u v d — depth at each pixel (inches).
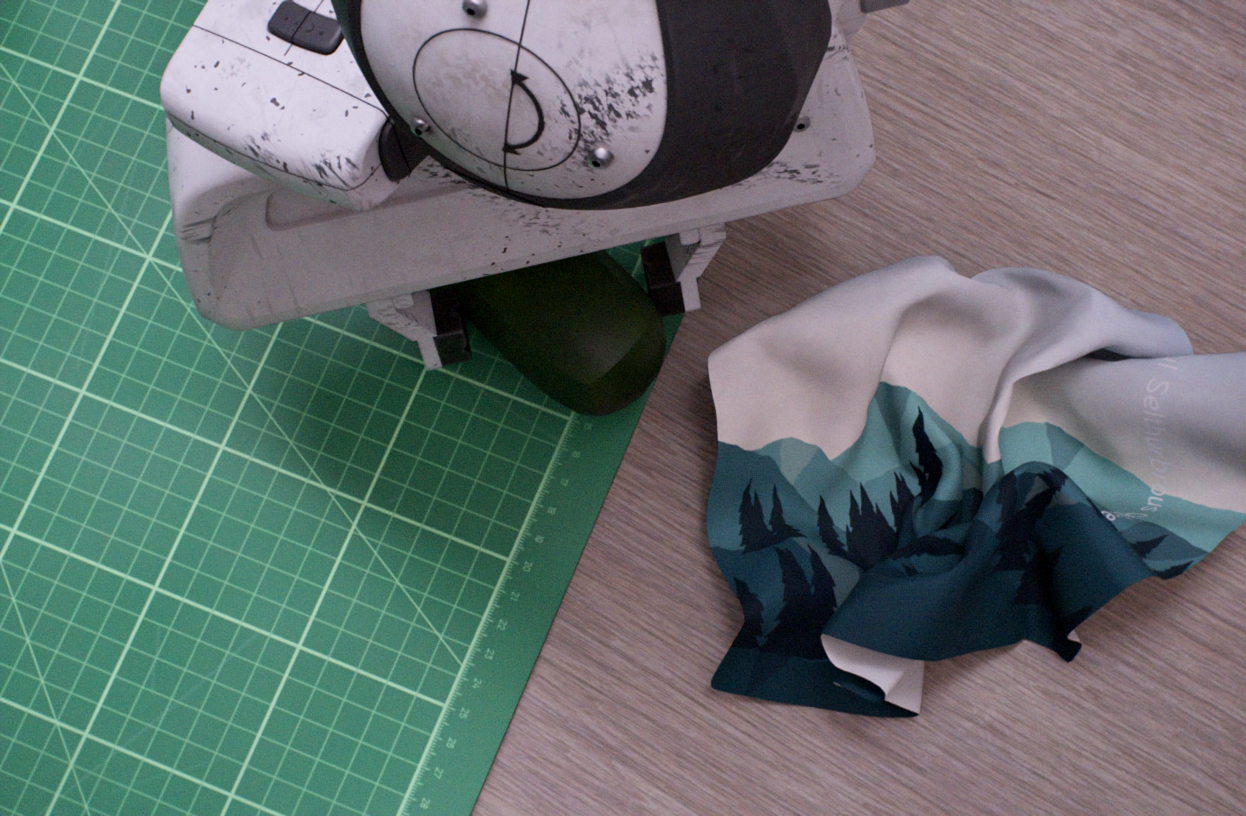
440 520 27.62
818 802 26.63
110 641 27.34
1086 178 28.69
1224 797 26.49
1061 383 27.26
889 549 27.40
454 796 26.69
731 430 26.68
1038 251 28.44
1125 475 27.37
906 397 27.02
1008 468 27.56
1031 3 29.39
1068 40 29.23
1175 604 27.14
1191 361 26.20
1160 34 29.21
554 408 27.97
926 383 27.32
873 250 28.52
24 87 29.42
